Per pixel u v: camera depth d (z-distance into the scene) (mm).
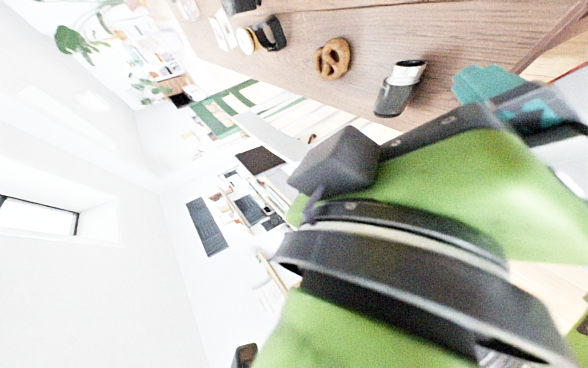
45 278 1031
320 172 63
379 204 51
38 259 1067
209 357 1561
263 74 487
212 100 966
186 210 2744
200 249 2270
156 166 3660
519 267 1024
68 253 1228
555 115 54
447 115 61
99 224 1821
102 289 1246
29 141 1617
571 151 53
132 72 4993
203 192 2959
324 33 265
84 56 3882
